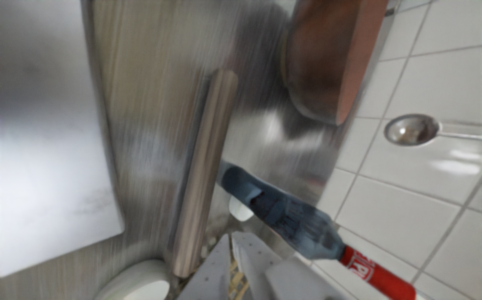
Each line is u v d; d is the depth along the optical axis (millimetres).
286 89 187
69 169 53
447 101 145
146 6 62
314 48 91
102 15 53
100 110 55
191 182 102
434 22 155
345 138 216
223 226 189
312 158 252
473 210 126
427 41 159
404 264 158
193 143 109
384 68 190
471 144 131
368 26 151
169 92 83
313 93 113
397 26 182
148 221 102
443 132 113
